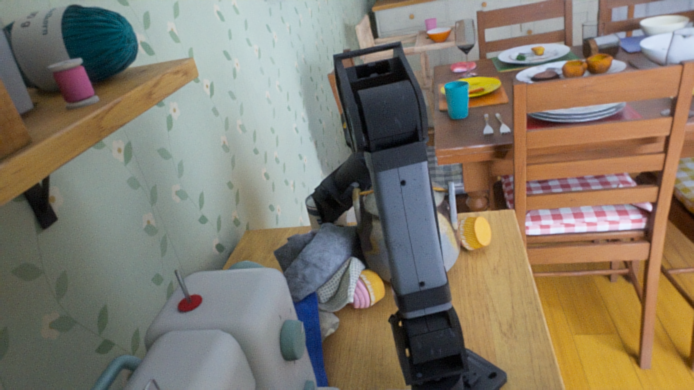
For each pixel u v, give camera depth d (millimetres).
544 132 1172
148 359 413
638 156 1174
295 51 1721
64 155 372
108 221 727
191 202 959
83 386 653
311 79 1893
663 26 1711
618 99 1099
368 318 801
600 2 1953
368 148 536
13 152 339
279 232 1102
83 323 662
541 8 1990
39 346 592
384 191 527
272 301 467
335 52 2356
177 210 909
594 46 1718
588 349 1569
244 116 1243
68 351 634
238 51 1243
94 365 675
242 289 474
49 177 588
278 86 1515
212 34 1110
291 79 1648
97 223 705
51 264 620
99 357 685
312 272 807
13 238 570
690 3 3203
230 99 1172
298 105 1699
